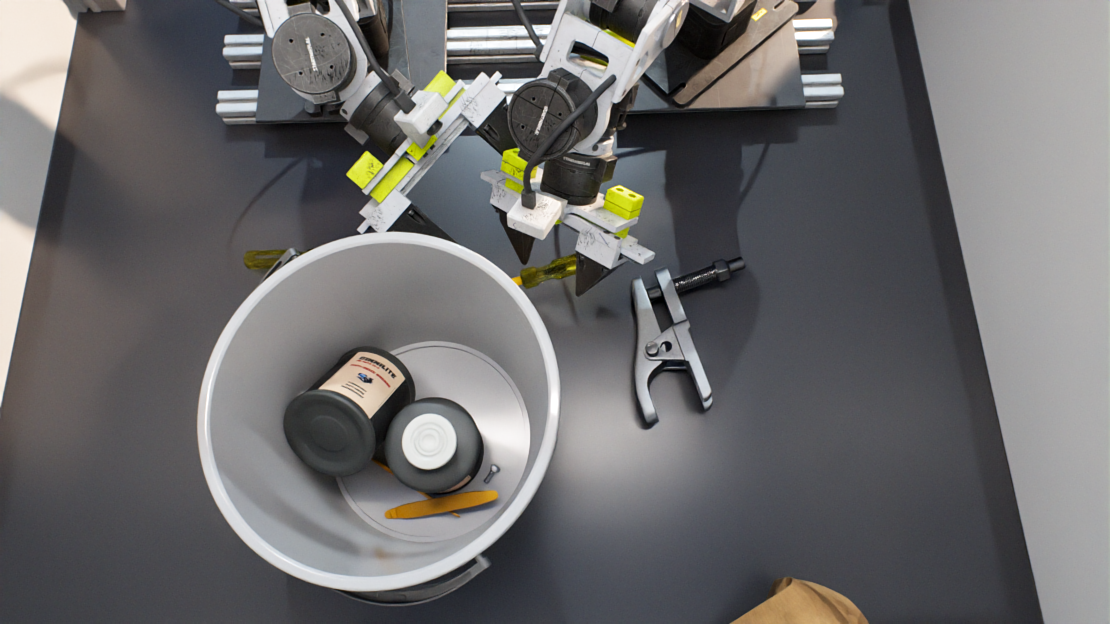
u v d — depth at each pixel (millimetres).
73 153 895
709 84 875
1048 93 704
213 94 921
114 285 843
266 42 901
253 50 905
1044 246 715
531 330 584
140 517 766
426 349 816
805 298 839
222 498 535
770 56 896
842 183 884
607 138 667
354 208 873
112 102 917
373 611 738
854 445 789
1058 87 690
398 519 760
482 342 772
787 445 789
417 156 674
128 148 897
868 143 900
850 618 697
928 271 849
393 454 677
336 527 670
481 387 803
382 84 663
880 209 873
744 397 804
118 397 804
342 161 892
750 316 833
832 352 820
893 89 924
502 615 737
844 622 683
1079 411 676
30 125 861
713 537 760
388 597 563
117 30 949
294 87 581
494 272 588
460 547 558
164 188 881
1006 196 772
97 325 829
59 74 915
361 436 653
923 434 792
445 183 884
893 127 907
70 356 818
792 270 850
